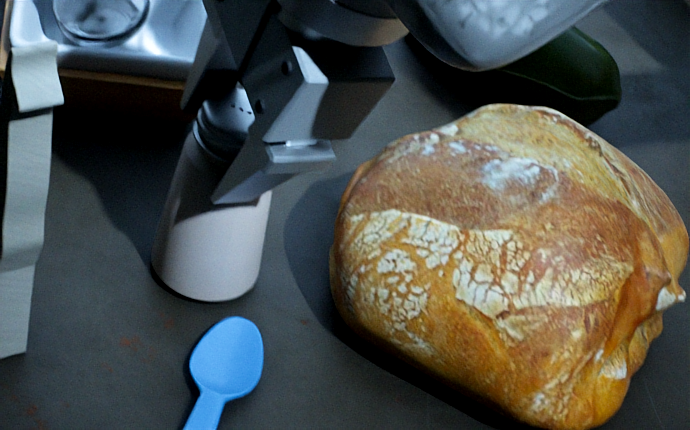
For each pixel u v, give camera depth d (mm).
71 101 840
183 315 760
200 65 712
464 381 731
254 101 648
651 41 1049
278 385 741
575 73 909
